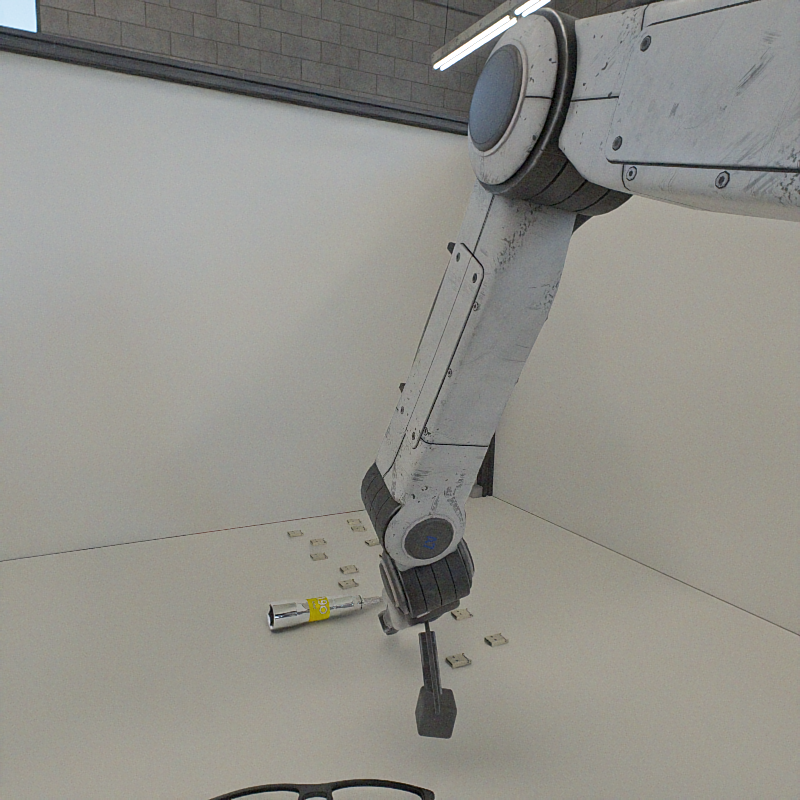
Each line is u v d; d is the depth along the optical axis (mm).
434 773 417
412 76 6633
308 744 441
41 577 694
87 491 768
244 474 859
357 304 904
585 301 841
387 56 6484
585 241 836
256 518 875
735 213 195
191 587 680
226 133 789
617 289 792
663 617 640
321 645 570
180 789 397
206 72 751
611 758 435
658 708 492
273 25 5950
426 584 373
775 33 145
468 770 420
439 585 375
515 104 228
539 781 412
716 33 161
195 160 776
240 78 770
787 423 613
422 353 323
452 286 297
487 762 428
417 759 429
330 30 6192
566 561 777
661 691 514
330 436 912
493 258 267
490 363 294
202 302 803
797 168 138
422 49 6642
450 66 6810
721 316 669
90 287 740
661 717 481
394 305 932
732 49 156
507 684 518
